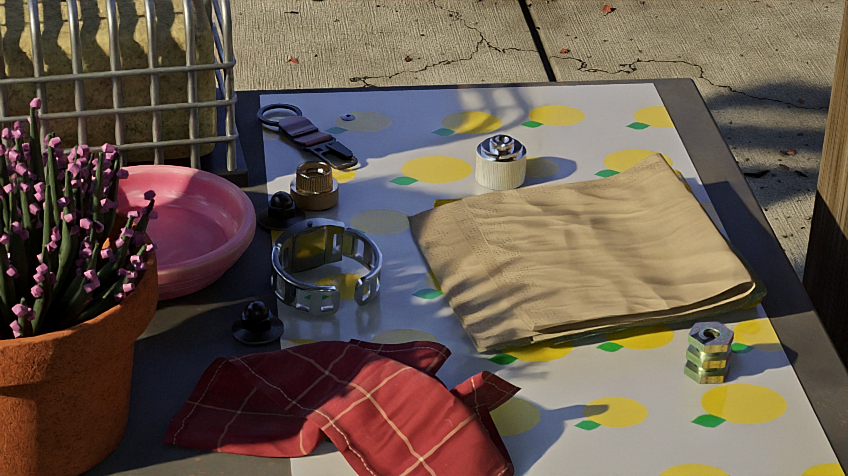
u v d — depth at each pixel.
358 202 1.153
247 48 2.681
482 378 0.923
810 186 2.374
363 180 1.177
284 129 1.222
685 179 1.189
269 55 2.663
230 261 1.051
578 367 1.007
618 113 1.266
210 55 1.134
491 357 1.013
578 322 1.018
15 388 0.865
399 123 1.245
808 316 1.057
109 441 0.924
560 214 1.113
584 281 1.049
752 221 1.147
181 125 1.150
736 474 0.930
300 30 2.738
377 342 1.022
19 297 0.880
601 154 1.215
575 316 1.011
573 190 1.139
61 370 0.856
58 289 0.897
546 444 0.947
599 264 1.066
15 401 0.870
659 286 1.045
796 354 1.024
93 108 1.131
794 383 0.999
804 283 1.311
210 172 1.158
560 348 1.022
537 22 2.787
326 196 1.138
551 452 0.942
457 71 2.634
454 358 1.011
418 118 1.252
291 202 1.124
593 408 0.975
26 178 0.862
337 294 1.035
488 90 1.291
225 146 1.188
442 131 1.237
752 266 1.102
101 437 0.915
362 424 0.921
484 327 1.021
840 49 1.218
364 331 1.031
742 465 0.937
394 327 1.035
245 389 0.980
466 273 1.069
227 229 1.102
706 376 0.993
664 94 1.294
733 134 2.491
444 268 1.078
